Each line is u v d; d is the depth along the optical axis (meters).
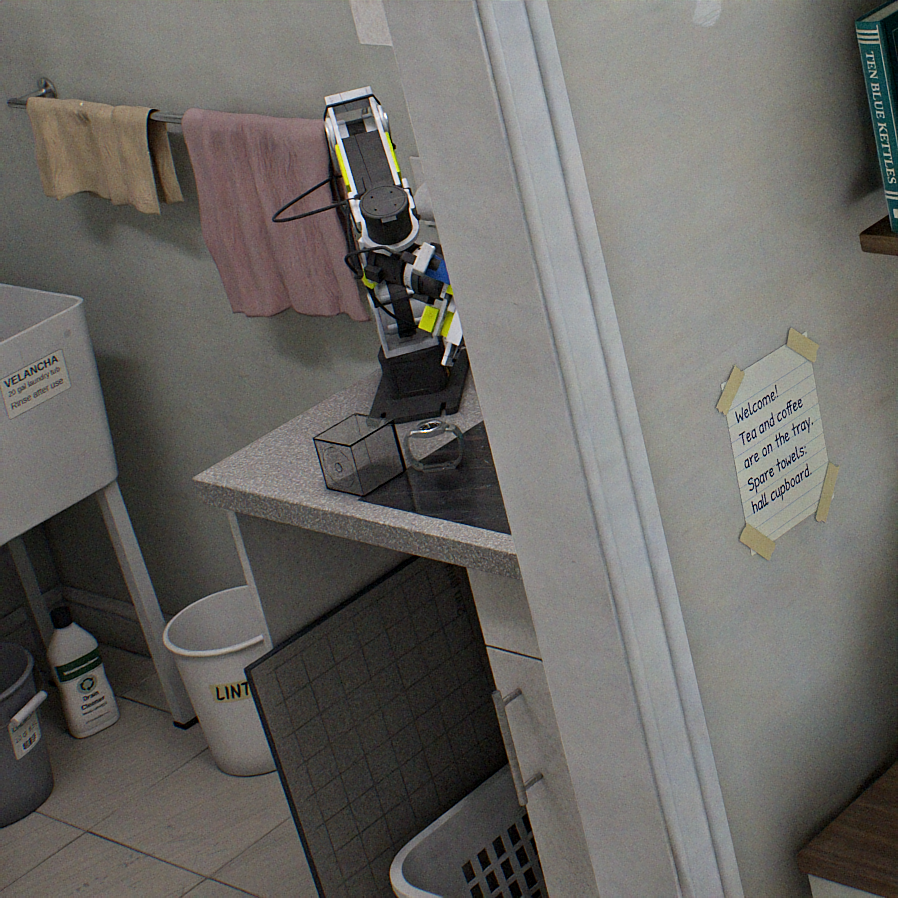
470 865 3.956
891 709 2.825
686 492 2.524
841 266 2.687
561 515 2.445
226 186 4.182
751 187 2.561
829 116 2.649
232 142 4.109
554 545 2.469
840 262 2.685
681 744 2.533
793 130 2.605
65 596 5.188
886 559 2.793
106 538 5.021
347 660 3.758
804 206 2.630
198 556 4.834
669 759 2.527
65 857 4.437
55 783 4.679
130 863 4.381
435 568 3.885
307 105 4.097
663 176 2.458
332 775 3.743
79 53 4.435
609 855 2.612
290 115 4.134
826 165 2.652
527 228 2.320
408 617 3.846
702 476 2.540
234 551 4.748
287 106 4.130
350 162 3.401
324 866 3.736
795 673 2.685
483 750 3.971
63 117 4.395
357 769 3.778
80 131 4.390
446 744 3.911
